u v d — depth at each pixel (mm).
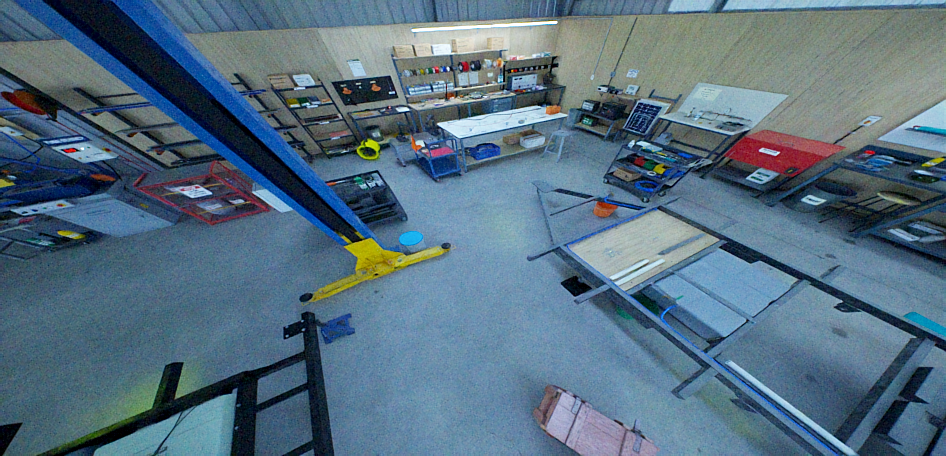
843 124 2886
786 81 3063
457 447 1577
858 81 2659
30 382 1943
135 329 2258
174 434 1293
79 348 2138
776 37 2946
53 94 3060
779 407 1356
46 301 2520
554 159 4613
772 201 3312
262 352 2067
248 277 2682
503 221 3279
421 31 4170
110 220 3036
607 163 4432
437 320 2239
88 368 2010
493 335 2120
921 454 1213
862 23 2469
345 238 2115
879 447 1520
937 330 2020
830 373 1830
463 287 2503
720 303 1816
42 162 3650
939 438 1244
